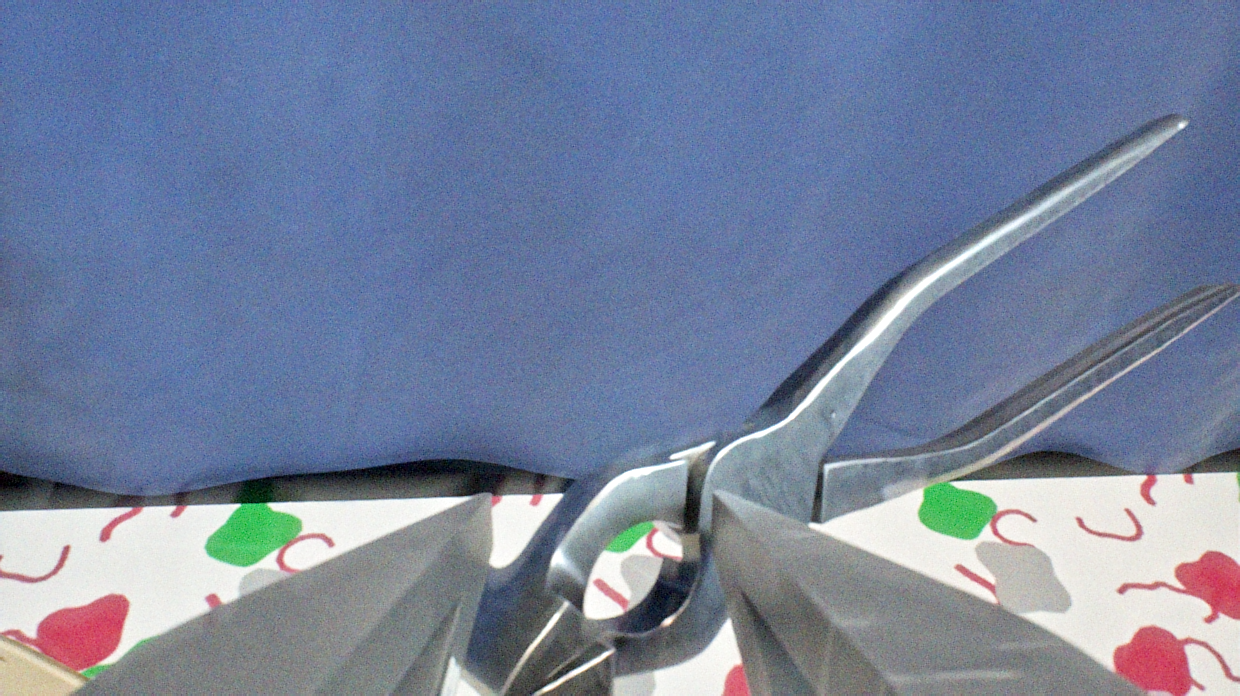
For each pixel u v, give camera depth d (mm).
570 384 437
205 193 365
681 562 150
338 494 860
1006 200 379
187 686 75
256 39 330
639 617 147
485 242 393
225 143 353
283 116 350
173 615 410
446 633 120
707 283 401
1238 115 378
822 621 92
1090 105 354
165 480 456
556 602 125
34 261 366
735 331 423
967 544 459
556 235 383
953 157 373
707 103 345
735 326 421
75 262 369
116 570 427
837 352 164
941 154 374
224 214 373
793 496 154
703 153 359
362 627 88
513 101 347
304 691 75
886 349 166
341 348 427
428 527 122
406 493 864
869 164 382
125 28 320
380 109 356
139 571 427
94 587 420
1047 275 410
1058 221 389
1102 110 356
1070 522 472
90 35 318
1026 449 505
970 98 357
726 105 346
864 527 464
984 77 350
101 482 457
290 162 363
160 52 327
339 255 395
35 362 405
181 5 318
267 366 427
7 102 324
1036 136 360
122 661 79
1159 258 425
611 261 389
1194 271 424
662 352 425
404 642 98
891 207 395
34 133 333
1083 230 398
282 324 413
